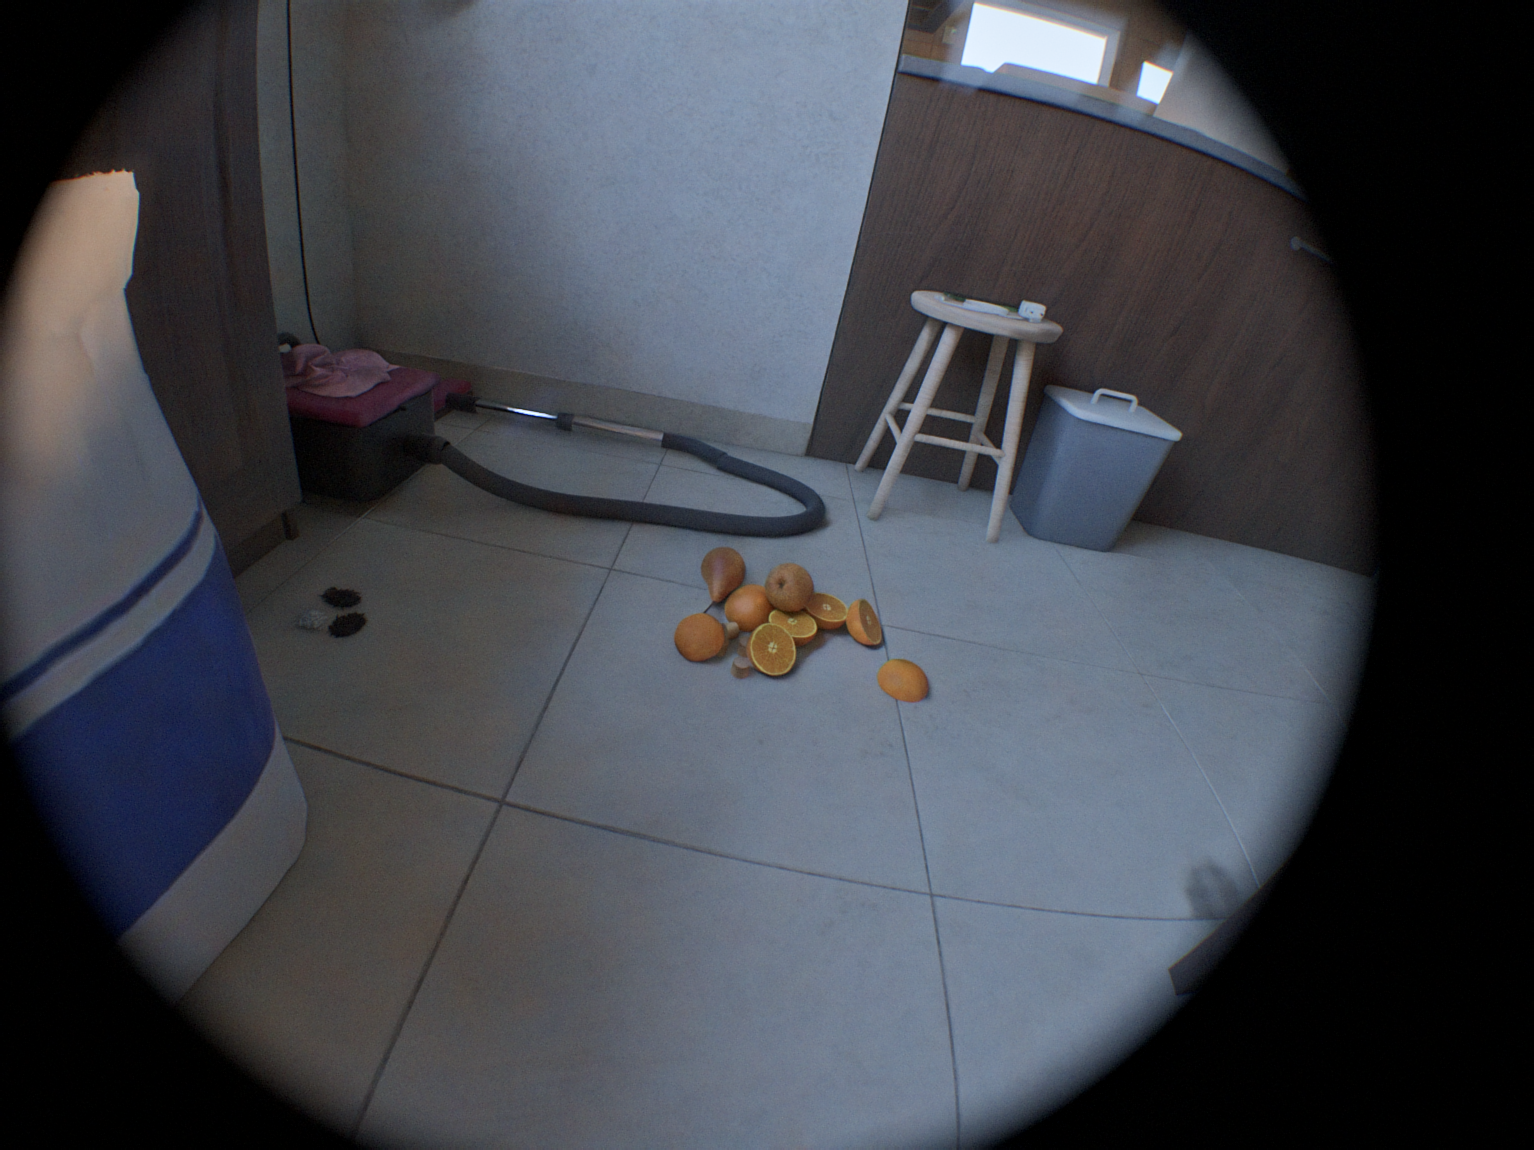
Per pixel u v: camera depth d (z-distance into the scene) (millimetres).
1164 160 1127
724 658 857
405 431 1081
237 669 401
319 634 787
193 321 665
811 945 526
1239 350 1264
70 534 262
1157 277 1236
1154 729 823
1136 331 1296
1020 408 1170
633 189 1345
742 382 1508
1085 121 1128
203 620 361
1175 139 1088
